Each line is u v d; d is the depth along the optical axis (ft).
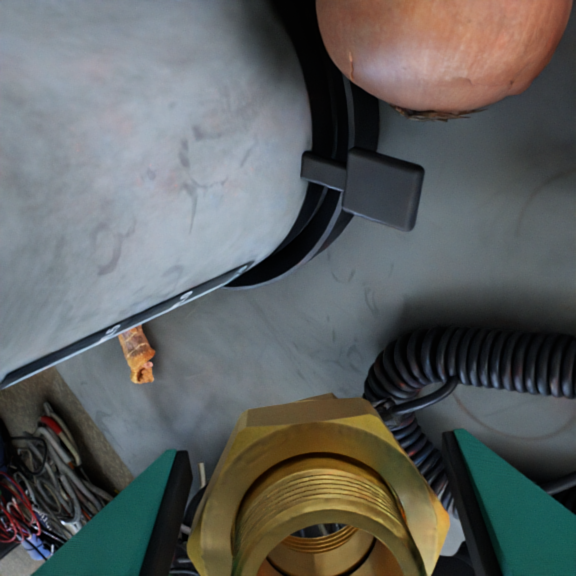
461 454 0.354
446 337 0.940
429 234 0.956
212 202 0.758
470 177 0.887
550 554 0.270
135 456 1.672
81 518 2.134
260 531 0.295
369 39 0.623
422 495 0.356
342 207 0.856
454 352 0.925
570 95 0.779
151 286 0.756
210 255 0.810
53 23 0.634
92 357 1.592
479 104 0.675
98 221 0.647
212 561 0.354
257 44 0.782
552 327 0.911
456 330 0.954
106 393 1.624
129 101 0.660
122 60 0.663
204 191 0.742
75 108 0.622
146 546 0.312
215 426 1.433
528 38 0.608
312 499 0.299
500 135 0.843
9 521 1.962
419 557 0.298
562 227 0.847
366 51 0.634
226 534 0.353
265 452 0.351
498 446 1.043
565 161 0.812
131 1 0.695
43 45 0.618
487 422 1.036
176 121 0.698
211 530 0.353
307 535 1.413
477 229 0.913
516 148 0.838
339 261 1.066
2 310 0.601
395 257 1.004
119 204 0.660
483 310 0.959
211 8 0.752
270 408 0.389
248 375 1.304
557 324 0.905
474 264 0.937
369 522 0.294
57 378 2.003
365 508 0.296
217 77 0.737
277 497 0.313
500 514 0.297
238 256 0.872
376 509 0.297
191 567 1.378
